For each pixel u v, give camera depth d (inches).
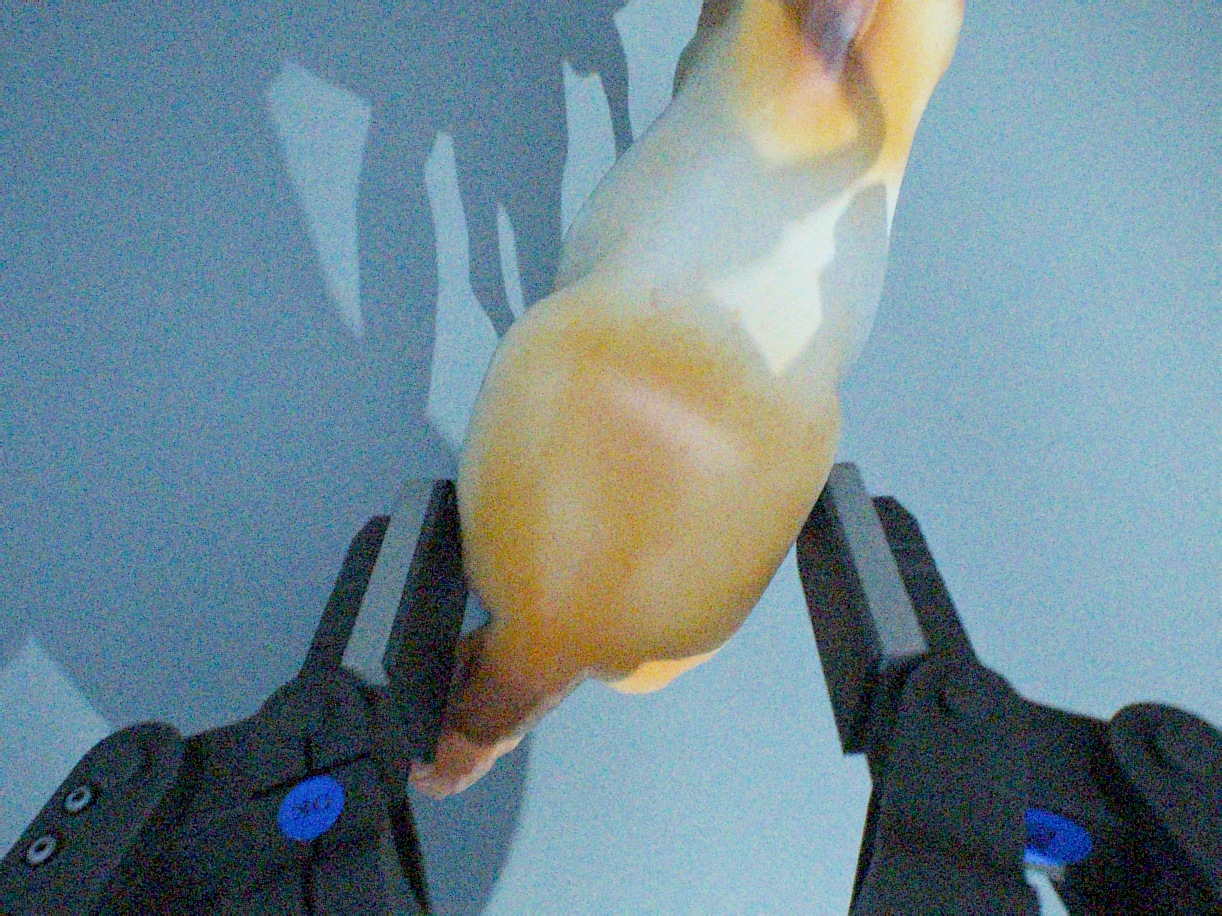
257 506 8.29
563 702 8.46
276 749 3.15
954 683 3.08
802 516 3.98
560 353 3.67
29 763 8.00
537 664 3.99
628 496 3.66
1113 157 9.25
